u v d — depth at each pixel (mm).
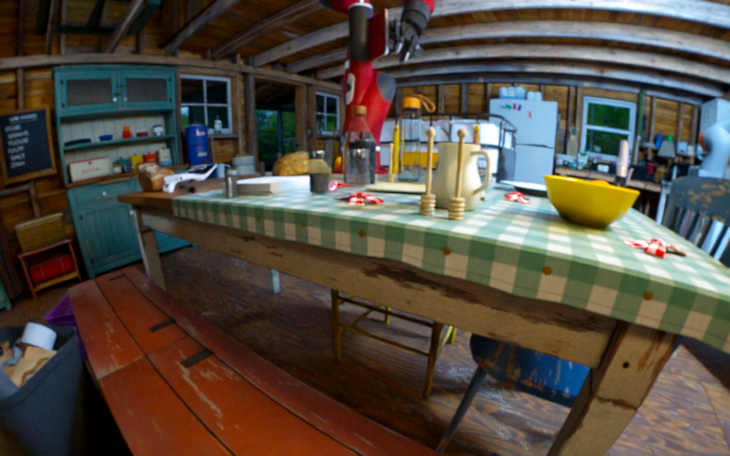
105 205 2046
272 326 1516
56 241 1815
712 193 323
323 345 1369
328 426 424
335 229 385
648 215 3152
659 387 917
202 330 662
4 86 1297
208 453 361
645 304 197
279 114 6676
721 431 611
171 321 691
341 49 3116
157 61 2286
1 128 1346
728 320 147
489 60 3188
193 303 1738
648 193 2908
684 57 1494
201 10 1775
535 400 986
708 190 338
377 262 442
